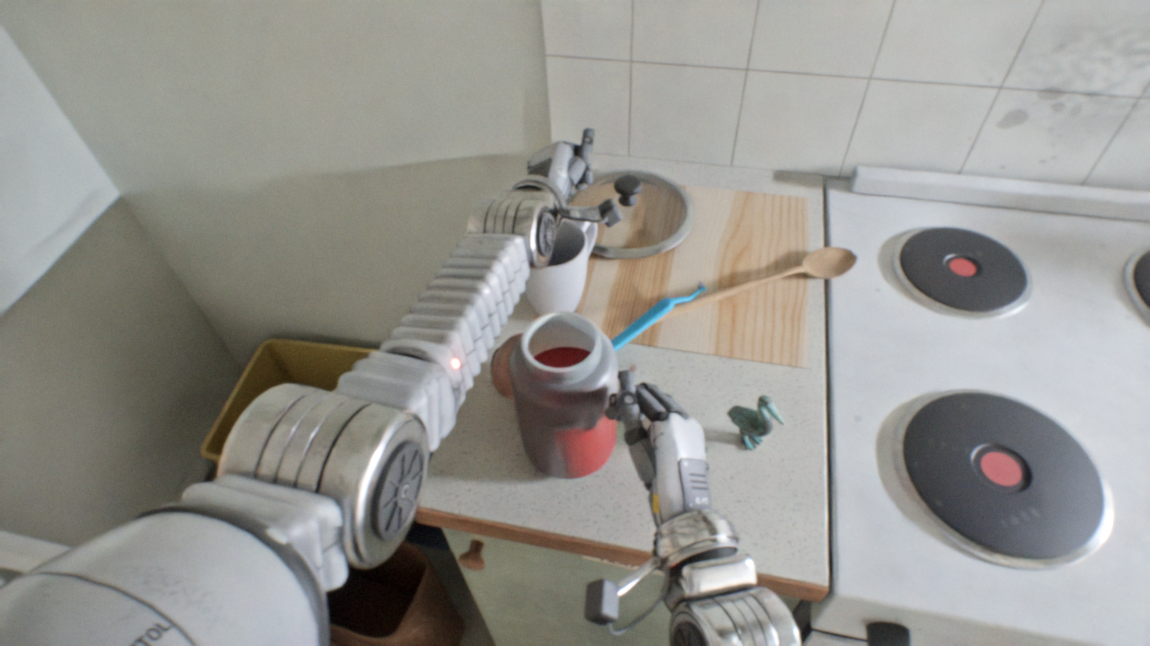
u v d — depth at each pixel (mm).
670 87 914
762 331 791
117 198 1352
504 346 708
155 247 1463
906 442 684
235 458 364
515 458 701
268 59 1030
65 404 1302
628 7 845
